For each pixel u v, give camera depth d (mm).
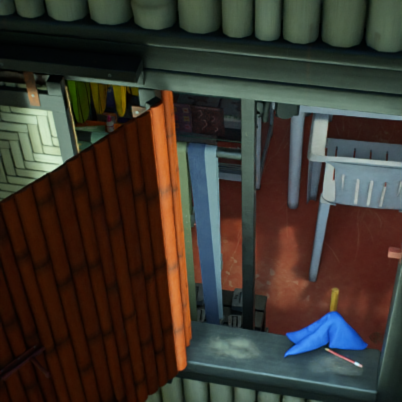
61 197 1813
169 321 2415
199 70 1853
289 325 3633
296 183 3979
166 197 2093
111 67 1835
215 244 2788
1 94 1960
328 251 3913
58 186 1787
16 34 1890
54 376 2143
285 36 1760
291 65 1793
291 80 1820
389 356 2435
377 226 4009
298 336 2671
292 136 3779
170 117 2032
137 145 1910
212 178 2575
